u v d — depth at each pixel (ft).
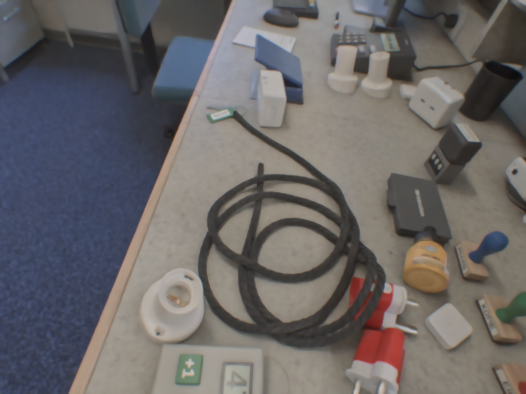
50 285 3.471
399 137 1.906
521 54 2.023
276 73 1.787
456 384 1.032
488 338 1.147
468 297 1.248
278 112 1.725
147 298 1.013
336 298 1.148
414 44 2.908
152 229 1.283
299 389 0.970
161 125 5.477
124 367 0.953
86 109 5.527
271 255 1.270
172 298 0.974
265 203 1.443
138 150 5.011
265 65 1.821
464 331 1.112
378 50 2.343
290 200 1.444
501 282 1.312
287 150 1.656
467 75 2.605
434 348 1.100
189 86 3.565
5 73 5.739
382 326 1.078
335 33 2.849
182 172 1.507
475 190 1.673
